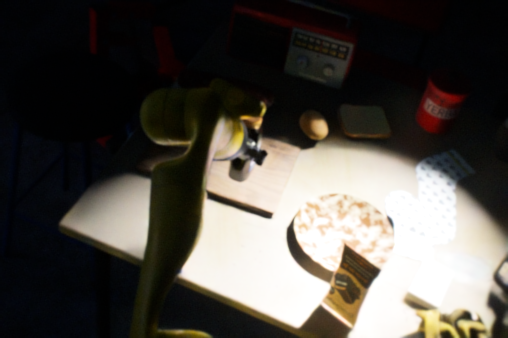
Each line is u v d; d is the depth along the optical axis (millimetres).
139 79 2678
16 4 3006
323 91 1728
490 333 1319
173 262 867
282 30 1661
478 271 1414
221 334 2079
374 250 1403
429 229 1463
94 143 2525
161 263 863
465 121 1728
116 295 2118
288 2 1698
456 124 1716
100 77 1828
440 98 1611
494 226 1505
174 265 869
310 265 1365
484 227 1499
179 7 3161
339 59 1669
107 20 2342
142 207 1403
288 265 1358
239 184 1460
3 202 2291
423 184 1556
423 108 1664
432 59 3168
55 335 2002
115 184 1433
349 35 1641
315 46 1662
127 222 1373
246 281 1319
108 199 1404
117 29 2989
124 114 1762
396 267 1392
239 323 2113
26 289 2088
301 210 1432
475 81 3102
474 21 3432
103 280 1509
